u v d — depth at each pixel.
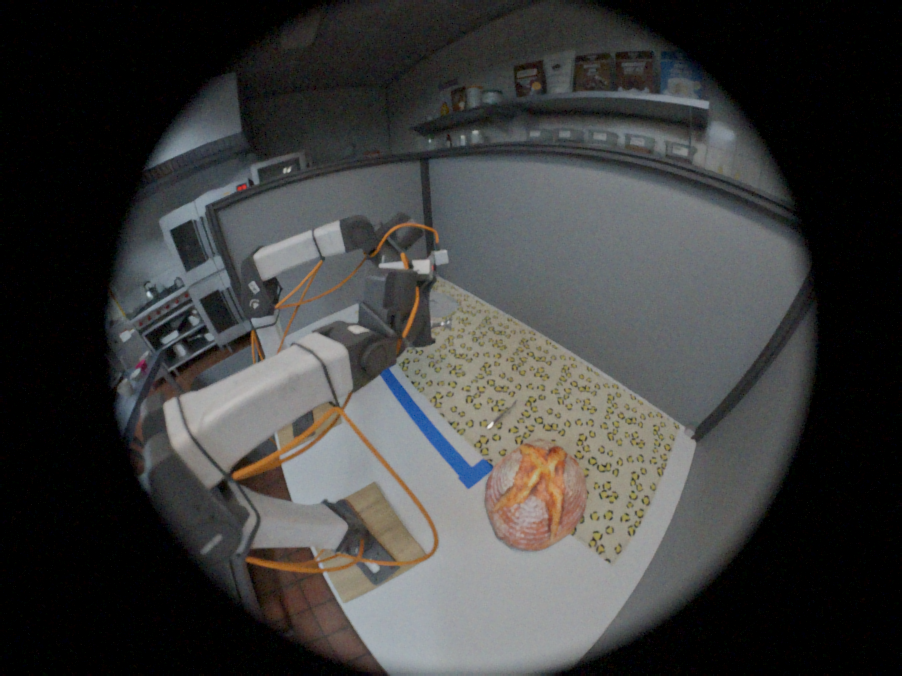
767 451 0.150
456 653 0.163
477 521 0.391
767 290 0.228
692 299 0.395
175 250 1.053
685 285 0.399
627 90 0.609
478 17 0.818
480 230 0.884
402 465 0.497
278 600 0.441
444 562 0.319
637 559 0.259
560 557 0.307
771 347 0.229
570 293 0.696
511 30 0.838
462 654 0.161
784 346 0.201
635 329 0.558
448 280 1.209
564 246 0.642
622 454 0.471
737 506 0.149
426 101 1.835
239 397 0.127
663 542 0.261
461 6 0.689
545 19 0.650
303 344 0.211
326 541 0.216
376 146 2.614
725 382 0.359
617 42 0.521
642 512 0.340
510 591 0.264
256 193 0.561
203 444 0.089
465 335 0.872
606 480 0.427
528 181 0.626
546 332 0.842
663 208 0.372
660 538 0.277
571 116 1.038
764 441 0.169
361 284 1.050
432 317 0.962
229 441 0.112
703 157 0.600
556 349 0.798
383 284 0.271
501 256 0.861
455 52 1.243
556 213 0.611
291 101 1.553
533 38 0.803
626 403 0.593
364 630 0.185
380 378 0.716
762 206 0.174
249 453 0.975
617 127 0.876
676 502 0.329
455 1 0.633
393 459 0.508
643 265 0.474
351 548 0.252
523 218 0.709
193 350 1.657
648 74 0.480
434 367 0.751
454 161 0.807
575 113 1.006
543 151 0.526
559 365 0.738
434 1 0.623
